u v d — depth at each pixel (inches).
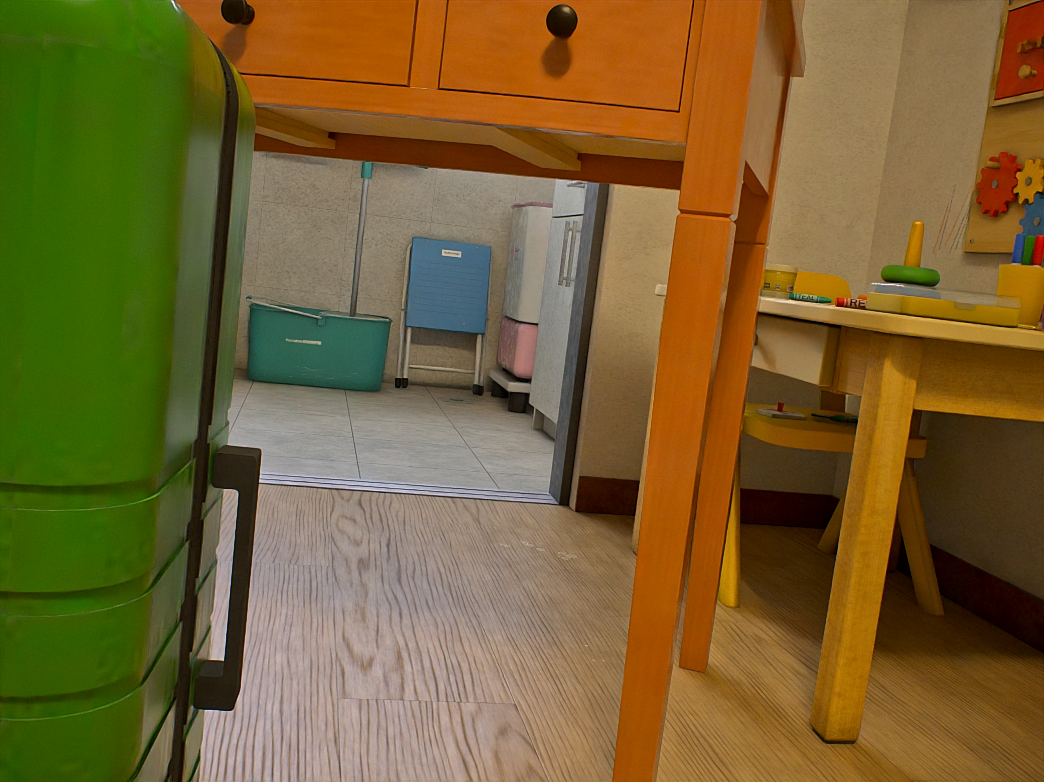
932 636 61.28
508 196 148.36
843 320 45.12
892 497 43.41
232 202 17.45
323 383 135.07
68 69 11.97
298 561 61.23
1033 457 63.44
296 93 35.66
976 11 73.33
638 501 71.57
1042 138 64.44
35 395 12.37
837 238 83.82
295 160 142.04
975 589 66.92
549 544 71.69
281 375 133.87
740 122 32.35
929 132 77.76
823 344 49.09
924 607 66.40
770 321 55.00
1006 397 44.35
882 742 45.44
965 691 52.85
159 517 14.17
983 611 65.94
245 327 143.80
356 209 144.52
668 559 34.09
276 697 42.79
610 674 49.58
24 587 12.65
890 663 55.74
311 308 143.36
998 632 63.60
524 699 45.55
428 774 37.95
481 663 49.05
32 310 12.24
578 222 106.87
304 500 75.72
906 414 43.00
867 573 43.67
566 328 107.66
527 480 92.23
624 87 33.40
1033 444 63.55
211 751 37.71
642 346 81.88
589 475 82.50
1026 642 61.84
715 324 33.06
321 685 44.48
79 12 11.96
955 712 49.88
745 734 44.62
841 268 84.25
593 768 39.92
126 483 13.28
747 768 41.45
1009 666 57.51
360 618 53.07
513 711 44.19
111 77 12.19
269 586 56.25
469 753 39.95
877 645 58.47
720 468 49.84
